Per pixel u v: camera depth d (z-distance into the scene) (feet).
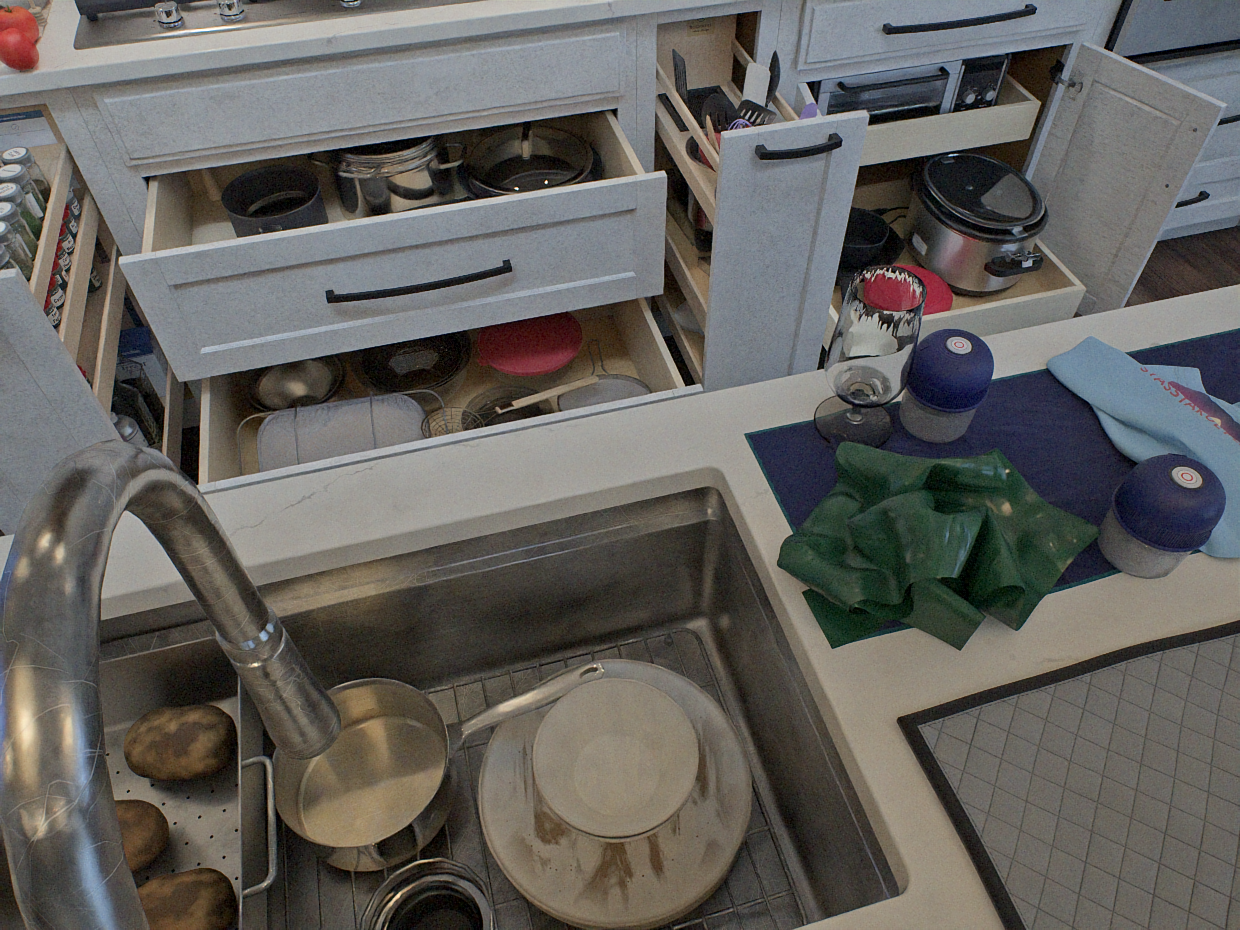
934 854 2.205
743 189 5.043
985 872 2.147
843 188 5.225
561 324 6.689
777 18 5.873
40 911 0.744
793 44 6.035
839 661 2.544
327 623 3.014
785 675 2.824
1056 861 2.172
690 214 6.202
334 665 3.203
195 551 1.287
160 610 2.827
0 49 4.700
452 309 5.694
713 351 5.904
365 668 3.270
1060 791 2.284
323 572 2.905
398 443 6.404
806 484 2.957
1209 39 6.721
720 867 2.812
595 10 5.390
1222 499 2.492
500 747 3.076
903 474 2.621
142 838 2.611
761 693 3.134
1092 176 6.893
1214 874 2.154
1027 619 2.628
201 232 6.200
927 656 2.553
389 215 5.159
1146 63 6.743
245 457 6.327
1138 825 2.229
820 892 2.936
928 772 2.305
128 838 2.597
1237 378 3.265
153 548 2.811
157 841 2.638
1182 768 2.321
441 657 3.352
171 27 5.079
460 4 5.350
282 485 2.972
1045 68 7.075
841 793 2.547
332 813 3.038
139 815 2.644
